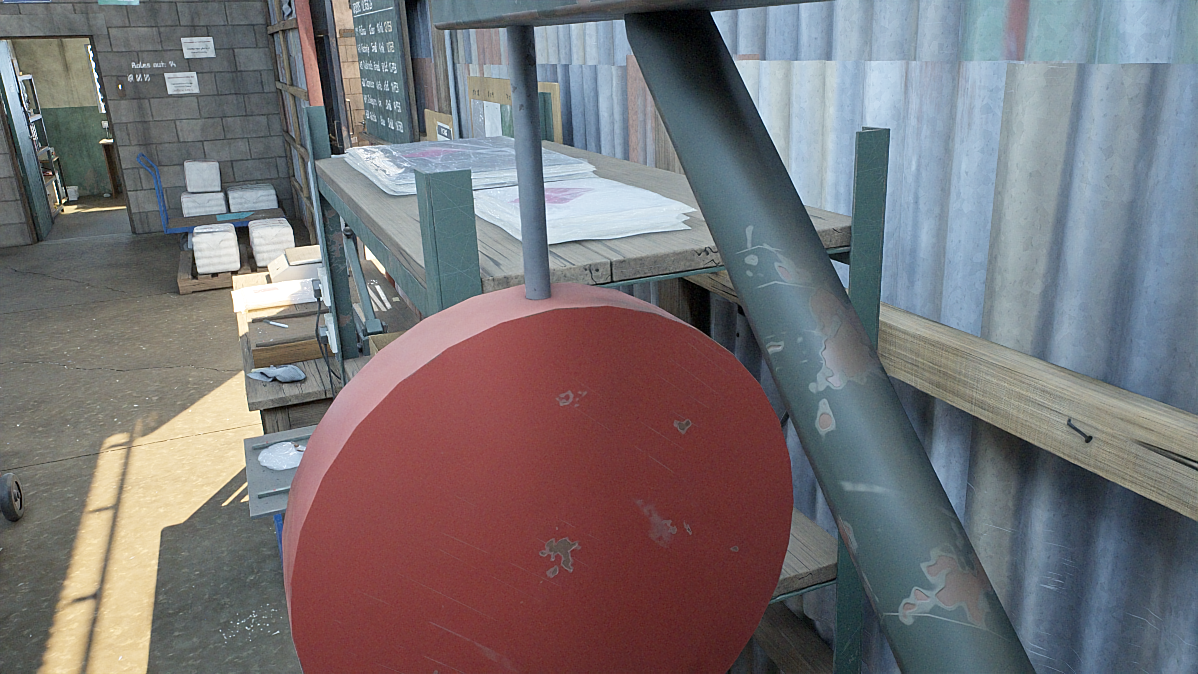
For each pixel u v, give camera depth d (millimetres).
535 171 381
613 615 442
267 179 10203
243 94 9877
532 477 403
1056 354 876
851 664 1041
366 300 3079
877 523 184
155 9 9351
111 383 5382
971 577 178
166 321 6585
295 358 3015
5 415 4971
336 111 7334
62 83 12291
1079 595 915
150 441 4549
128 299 7224
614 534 429
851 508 188
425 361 370
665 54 236
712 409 432
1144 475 751
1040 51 848
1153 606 841
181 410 4926
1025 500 960
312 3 7843
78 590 3310
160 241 9423
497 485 397
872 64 1050
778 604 1425
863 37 1092
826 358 197
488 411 385
